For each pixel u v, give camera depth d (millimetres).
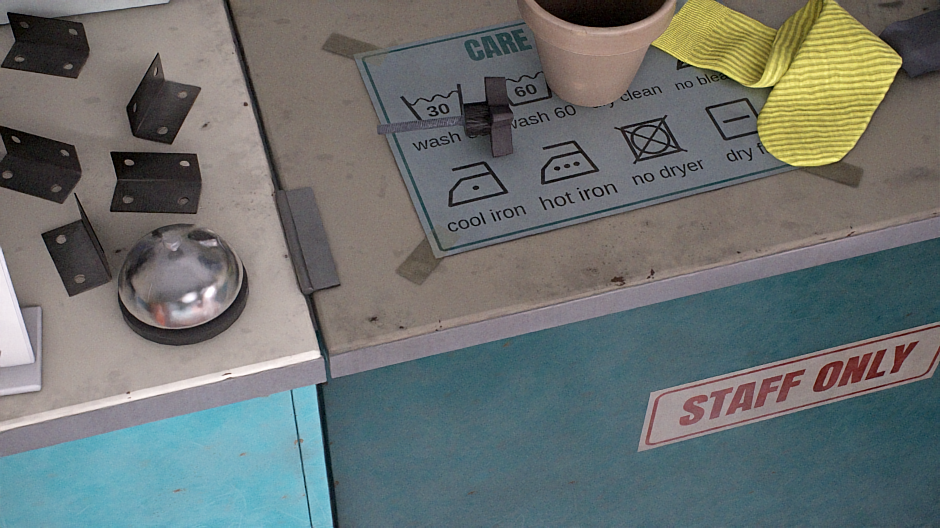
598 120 1022
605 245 950
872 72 1042
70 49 1055
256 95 1033
